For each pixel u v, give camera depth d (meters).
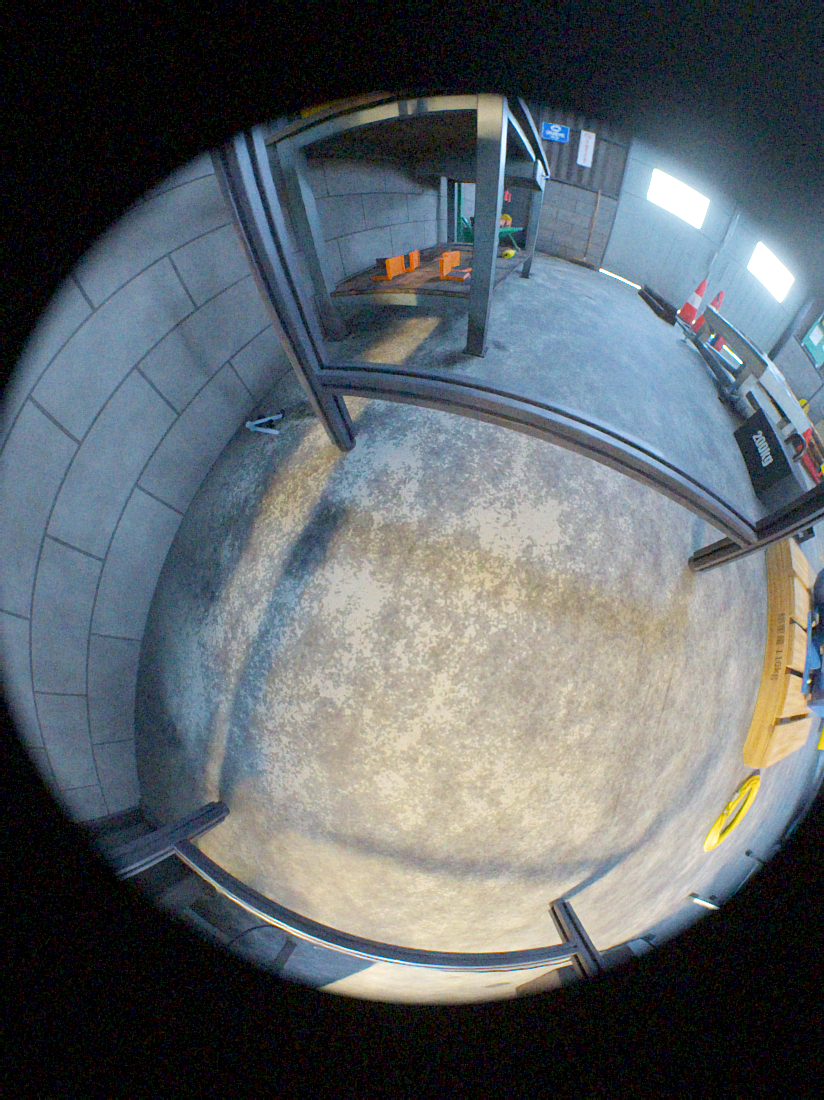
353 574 0.459
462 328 0.729
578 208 0.837
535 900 0.177
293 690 0.391
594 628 0.417
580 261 1.515
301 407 0.608
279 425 0.590
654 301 1.109
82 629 0.189
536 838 0.274
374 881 0.229
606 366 0.679
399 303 0.556
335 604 0.442
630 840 0.222
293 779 0.327
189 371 0.350
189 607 0.436
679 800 0.238
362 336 0.729
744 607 0.393
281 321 0.235
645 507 0.494
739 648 0.358
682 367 0.776
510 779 0.333
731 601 0.405
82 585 0.200
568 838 0.262
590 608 0.429
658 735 0.327
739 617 0.387
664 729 0.330
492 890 0.213
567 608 0.431
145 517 0.382
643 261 1.149
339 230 0.411
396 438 0.554
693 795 0.230
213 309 0.300
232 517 0.505
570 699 0.378
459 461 0.530
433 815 0.310
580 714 0.367
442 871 0.249
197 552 0.479
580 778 0.320
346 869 0.241
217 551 0.479
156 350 0.229
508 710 0.379
